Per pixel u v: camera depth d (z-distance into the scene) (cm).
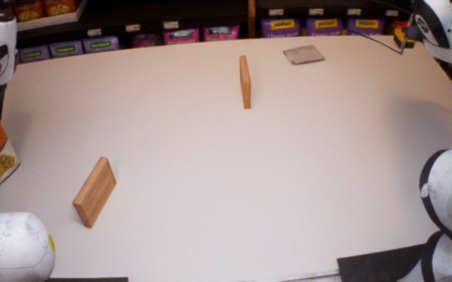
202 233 92.1
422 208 94.4
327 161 106.8
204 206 97.6
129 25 161.6
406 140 111.6
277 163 106.9
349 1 166.5
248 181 102.8
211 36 173.2
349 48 147.1
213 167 106.5
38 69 144.5
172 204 98.2
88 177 91.8
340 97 126.0
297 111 121.6
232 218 94.9
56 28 164.1
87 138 115.7
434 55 74.6
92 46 170.6
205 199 99.1
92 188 91.2
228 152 110.2
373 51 145.8
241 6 169.0
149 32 177.9
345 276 79.1
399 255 81.6
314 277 80.2
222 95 127.9
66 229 93.1
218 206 97.5
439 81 132.5
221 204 97.9
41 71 143.3
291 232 91.6
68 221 94.8
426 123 116.7
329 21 172.0
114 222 94.6
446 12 59.9
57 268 85.3
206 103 125.3
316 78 133.4
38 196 100.4
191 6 170.6
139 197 99.9
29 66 146.6
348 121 117.9
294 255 87.3
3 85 86.6
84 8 176.5
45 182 103.9
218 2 172.6
